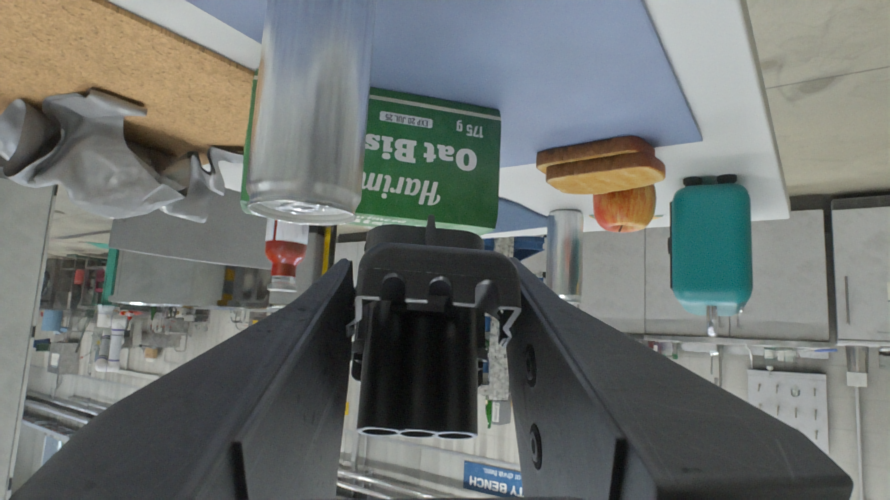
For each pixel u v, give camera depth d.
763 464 0.056
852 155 2.561
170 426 0.063
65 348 9.514
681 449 0.059
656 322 3.572
